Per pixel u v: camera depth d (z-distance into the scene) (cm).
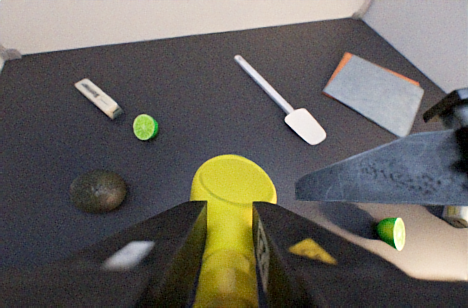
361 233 29.2
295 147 36.2
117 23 43.9
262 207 9.0
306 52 51.6
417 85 47.1
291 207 30.5
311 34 56.2
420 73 50.4
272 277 5.2
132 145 34.1
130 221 27.9
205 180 14.3
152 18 45.2
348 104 42.0
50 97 38.1
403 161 7.5
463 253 28.8
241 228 9.6
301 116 39.3
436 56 47.1
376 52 53.8
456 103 7.5
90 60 44.3
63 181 30.1
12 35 39.9
